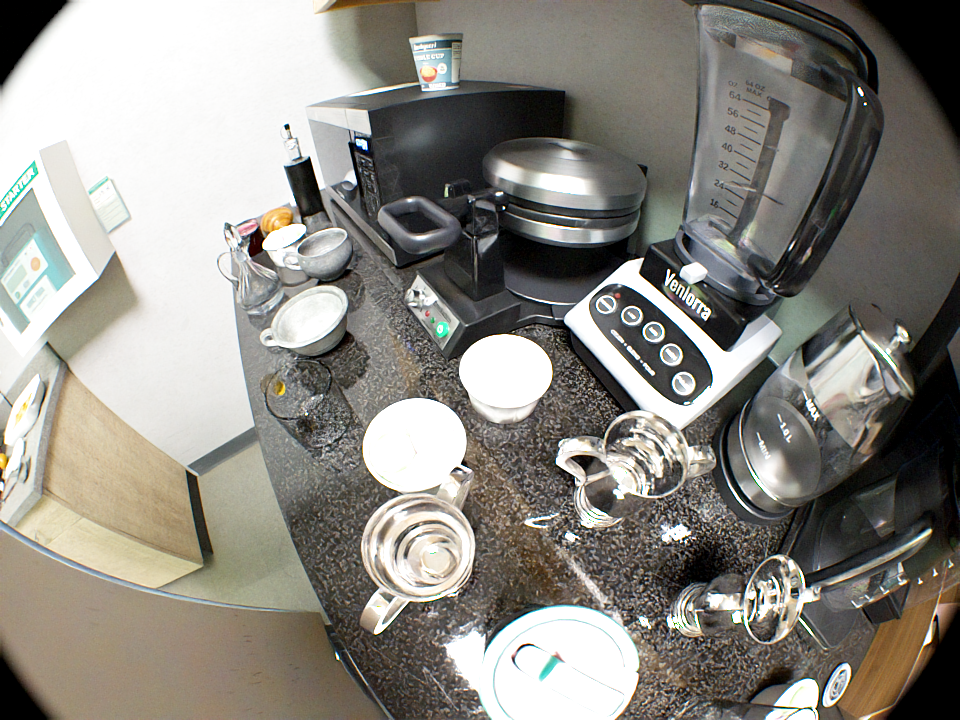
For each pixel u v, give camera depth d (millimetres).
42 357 465
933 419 87
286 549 1074
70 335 543
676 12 205
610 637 101
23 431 343
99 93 230
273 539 1095
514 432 361
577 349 395
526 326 457
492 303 414
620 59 338
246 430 1292
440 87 422
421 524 255
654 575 253
